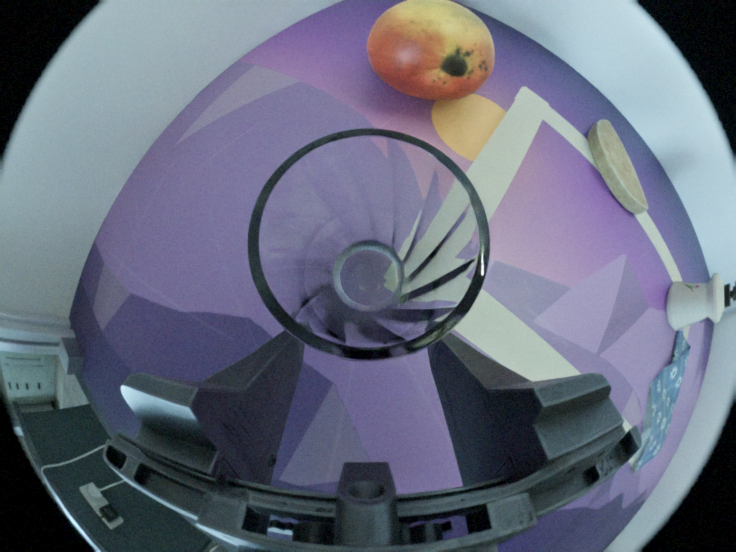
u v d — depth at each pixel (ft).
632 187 0.649
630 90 0.633
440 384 0.340
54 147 0.276
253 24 0.717
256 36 0.795
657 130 0.648
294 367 0.350
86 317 0.670
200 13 0.457
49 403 2.426
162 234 0.715
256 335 0.672
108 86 0.371
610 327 0.667
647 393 0.615
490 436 0.211
